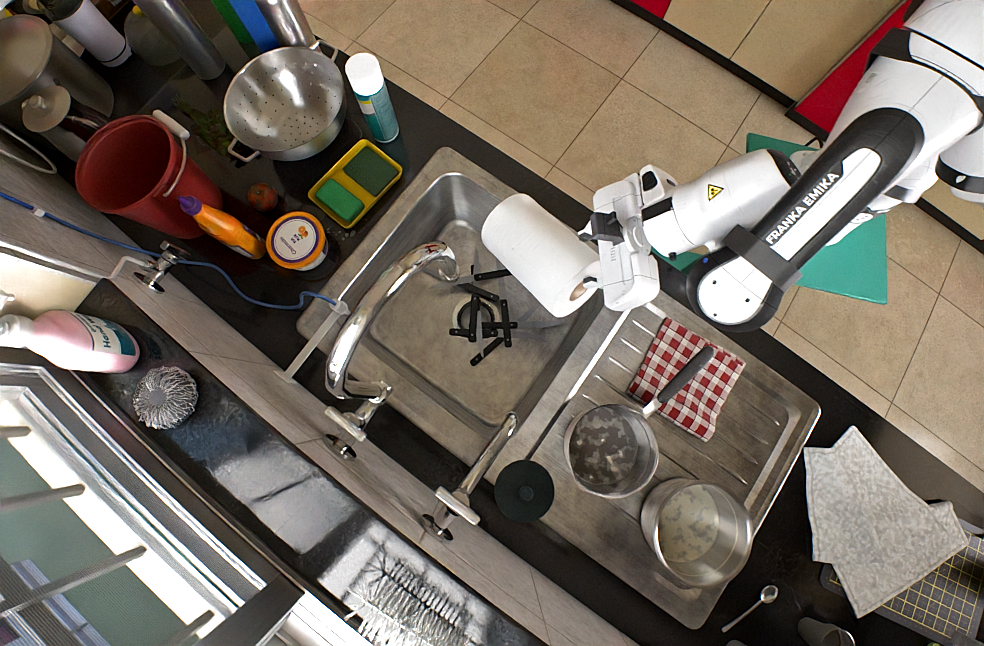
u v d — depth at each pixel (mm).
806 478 743
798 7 1473
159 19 743
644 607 704
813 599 705
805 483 746
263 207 815
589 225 676
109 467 388
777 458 752
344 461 574
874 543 693
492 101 1878
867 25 1375
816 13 1450
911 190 629
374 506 504
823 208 357
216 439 465
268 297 809
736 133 1858
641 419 697
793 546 724
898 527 709
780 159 432
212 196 800
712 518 735
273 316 802
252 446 464
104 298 497
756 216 459
